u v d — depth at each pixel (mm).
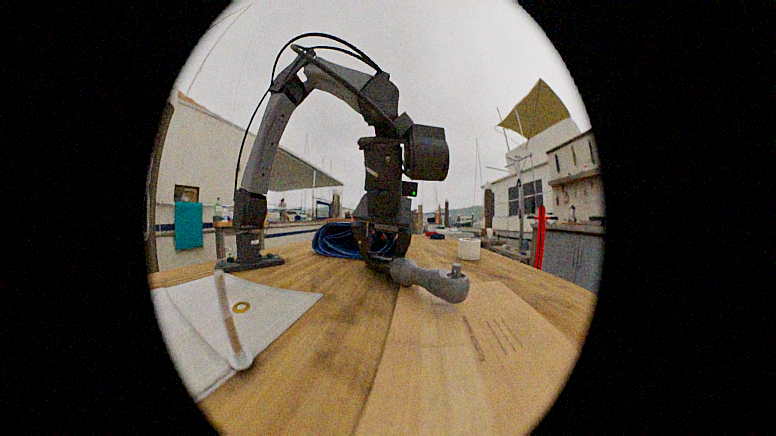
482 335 94
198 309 56
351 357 96
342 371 81
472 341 92
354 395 62
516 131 3174
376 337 122
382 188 208
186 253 556
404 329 128
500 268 265
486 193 2939
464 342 95
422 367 81
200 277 113
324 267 321
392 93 175
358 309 170
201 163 737
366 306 178
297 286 210
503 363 54
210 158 878
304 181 5303
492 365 58
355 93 137
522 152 2305
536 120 1959
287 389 53
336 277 269
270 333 96
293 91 221
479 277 240
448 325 124
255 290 160
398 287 236
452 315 140
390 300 194
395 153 185
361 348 107
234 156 1315
